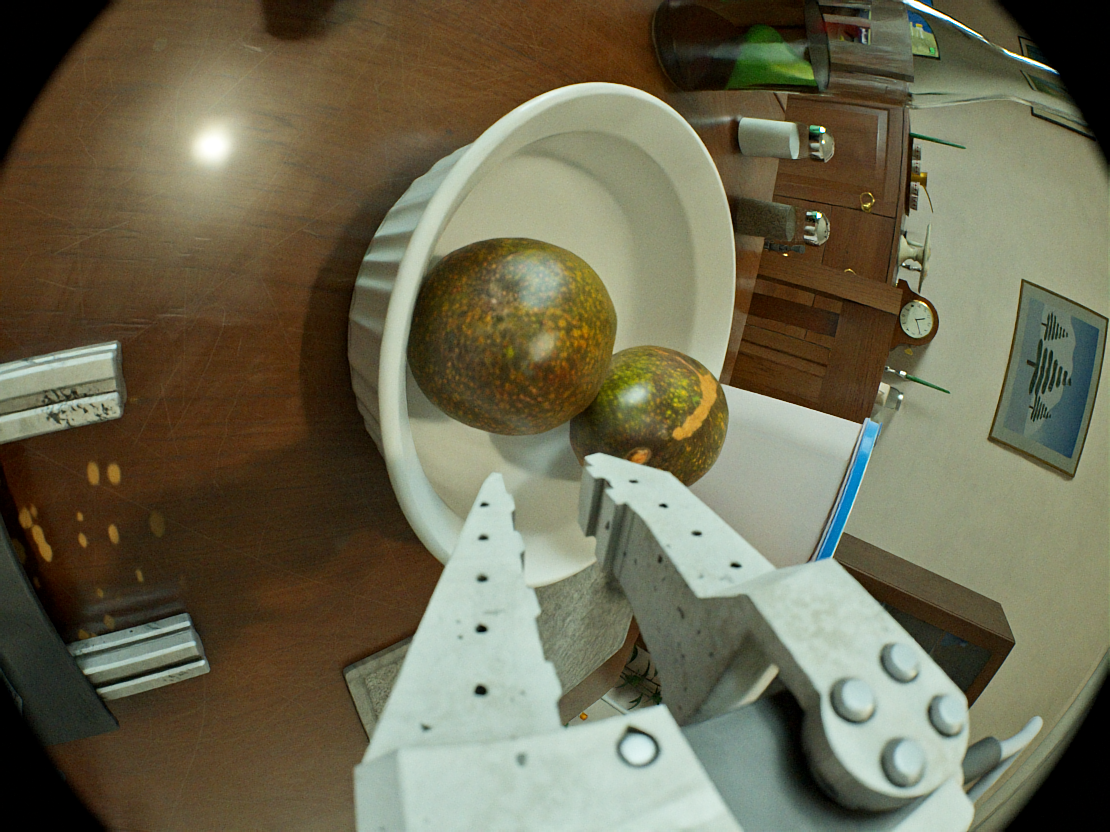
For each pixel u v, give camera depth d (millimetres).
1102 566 809
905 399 1573
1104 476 852
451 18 134
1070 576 943
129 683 100
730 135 319
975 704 1187
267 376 143
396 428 111
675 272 241
